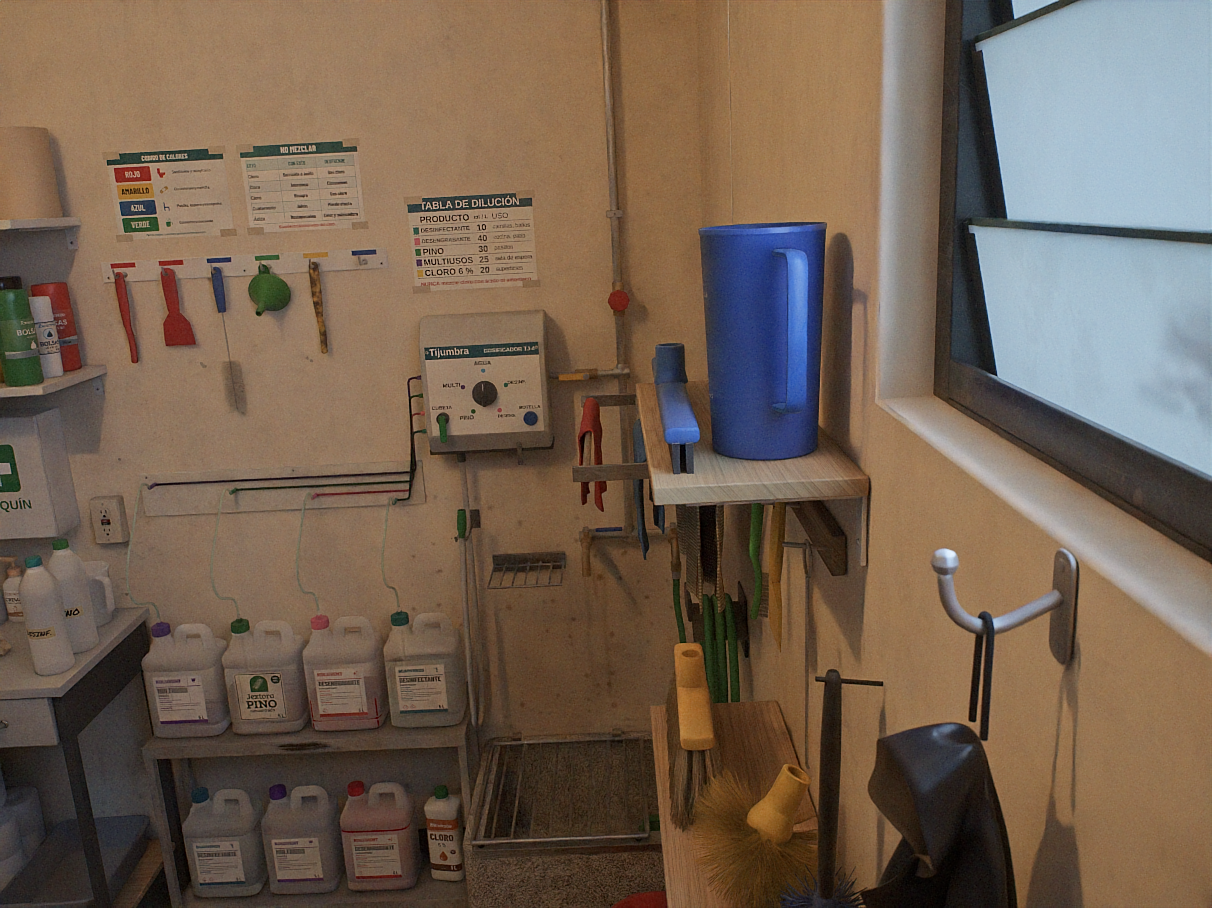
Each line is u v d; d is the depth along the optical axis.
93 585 2.613
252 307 2.473
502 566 2.612
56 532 2.500
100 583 2.612
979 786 0.540
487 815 2.409
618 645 2.691
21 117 2.365
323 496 2.584
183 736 2.573
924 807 0.528
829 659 1.156
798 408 0.931
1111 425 0.639
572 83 2.336
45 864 2.672
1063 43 0.634
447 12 2.301
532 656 2.702
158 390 2.526
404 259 2.441
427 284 2.453
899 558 0.844
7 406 2.539
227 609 2.673
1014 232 0.716
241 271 2.444
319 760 2.785
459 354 2.377
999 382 0.735
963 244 0.817
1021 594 0.589
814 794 1.297
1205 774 0.409
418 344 2.493
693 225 2.416
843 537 1.030
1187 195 0.540
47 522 2.491
